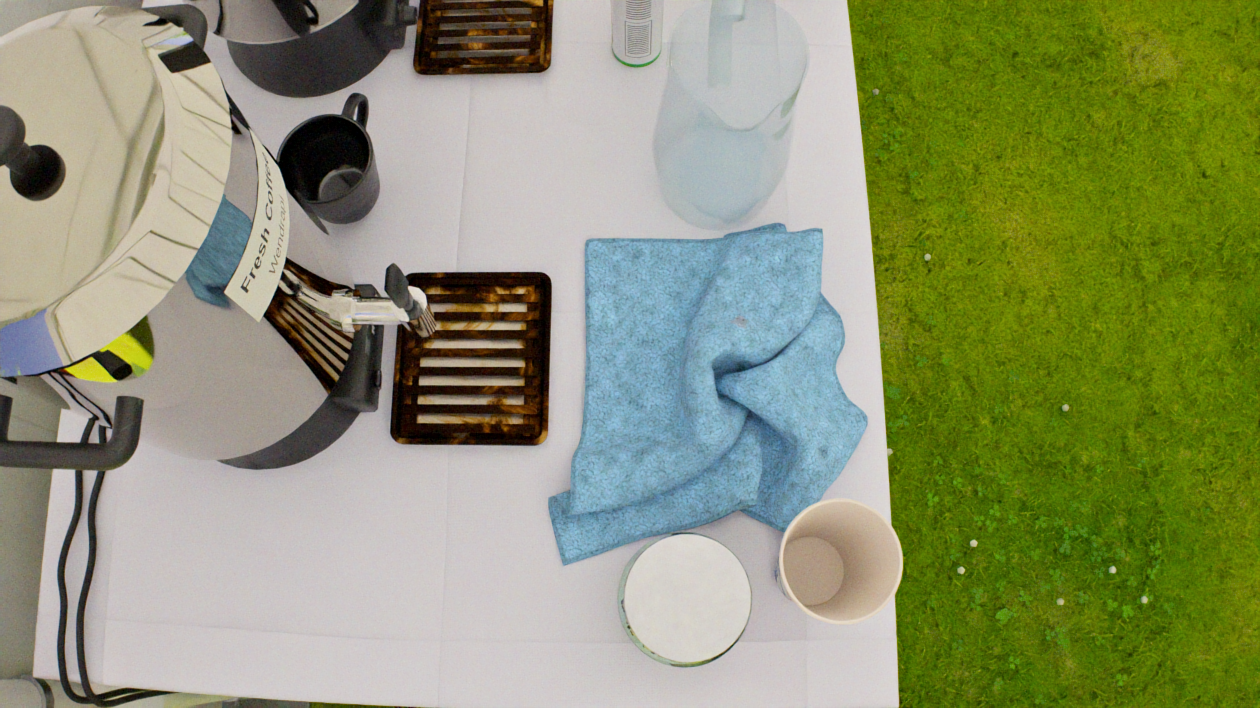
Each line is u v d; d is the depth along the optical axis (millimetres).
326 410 789
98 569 796
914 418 1598
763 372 786
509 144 905
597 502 784
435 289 860
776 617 779
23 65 484
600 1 950
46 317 446
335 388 778
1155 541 1520
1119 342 1629
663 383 832
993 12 1828
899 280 1668
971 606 1485
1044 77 1784
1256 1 1843
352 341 733
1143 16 1827
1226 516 1537
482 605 785
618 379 833
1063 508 1549
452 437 821
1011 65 1789
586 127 909
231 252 509
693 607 656
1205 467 1546
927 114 1761
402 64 933
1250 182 1718
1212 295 1652
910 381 1616
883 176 1725
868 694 759
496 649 775
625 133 906
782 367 788
